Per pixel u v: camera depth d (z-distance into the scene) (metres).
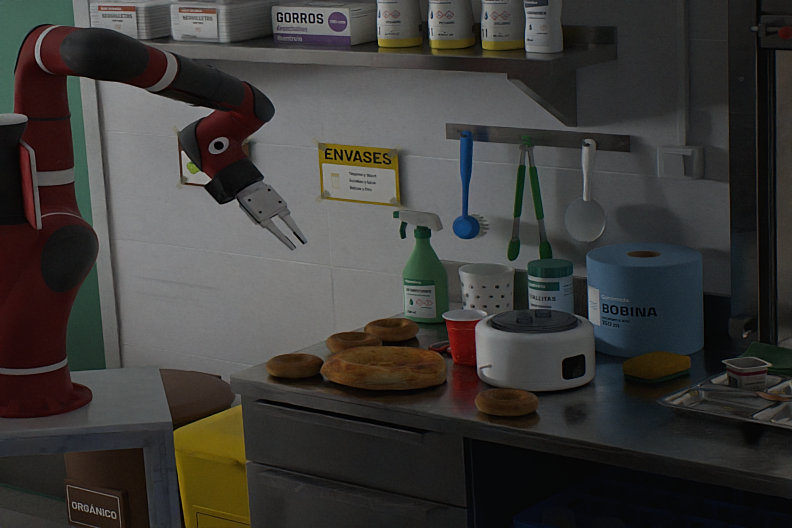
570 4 3.906
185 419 4.329
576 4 3.898
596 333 3.791
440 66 3.844
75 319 5.194
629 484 3.720
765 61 3.660
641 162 3.887
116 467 4.370
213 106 3.671
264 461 3.807
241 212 4.587
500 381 3.577
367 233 4.364
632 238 3.940
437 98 4.160
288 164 4.462
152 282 4.826
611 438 3.295
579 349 3.548
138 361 4.922
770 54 3.665
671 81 3.805
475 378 3.670
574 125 3.949
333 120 4.351
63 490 5.381
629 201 3.925
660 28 3.794
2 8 5.098
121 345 4.948
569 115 3.928
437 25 3.919
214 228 4.653
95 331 5.156
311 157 4.415
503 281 3.974
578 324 3.603
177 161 4.679
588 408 3.458
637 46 3.834
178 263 4.755
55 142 3.620
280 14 4.174
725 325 3.828
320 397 3.642
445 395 3.577
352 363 3.656
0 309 3.485
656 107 3.838
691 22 3.750
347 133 4.334
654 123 3.849
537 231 4.078
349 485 3.683
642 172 3.891
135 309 4.886
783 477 3.074
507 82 4.041
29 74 3.591
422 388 3.627
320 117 4.372
